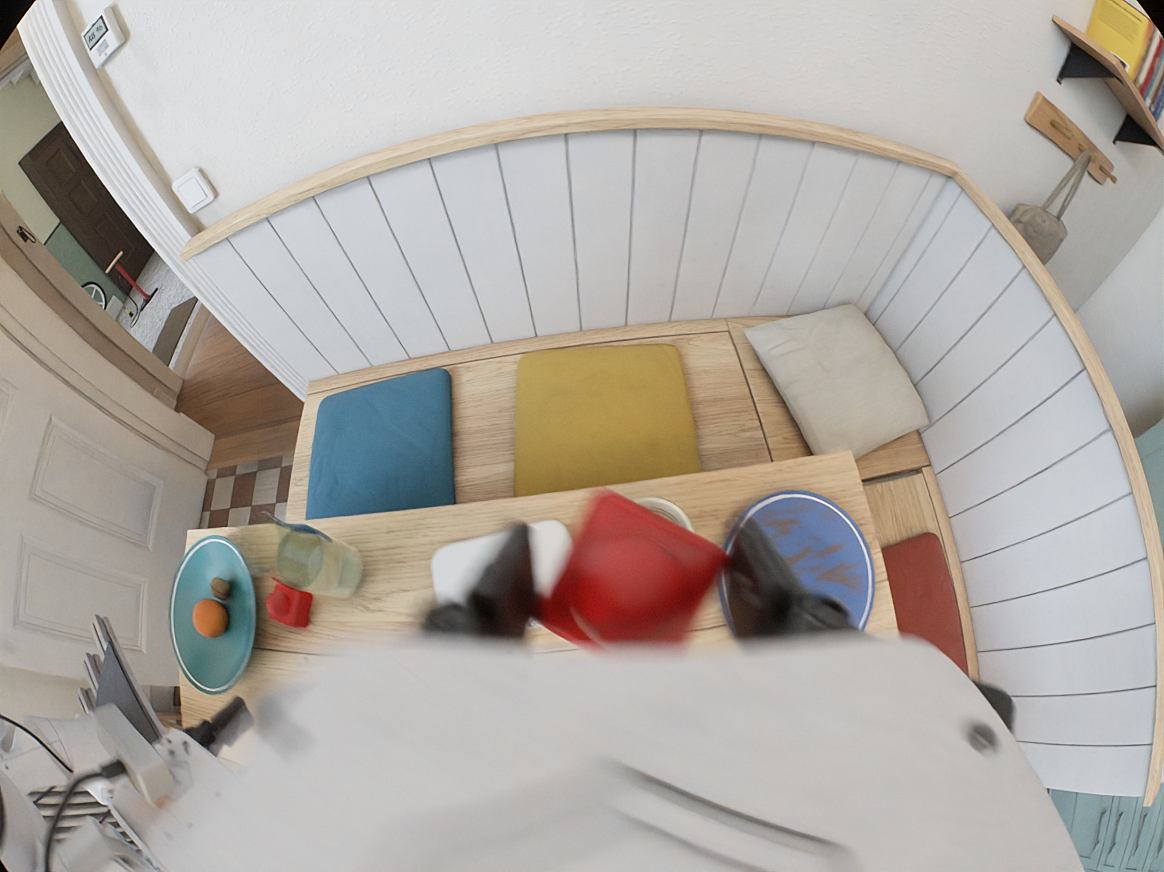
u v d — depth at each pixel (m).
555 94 0.483
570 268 0.773
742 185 0.613
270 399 1.498
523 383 0.873
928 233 0.641
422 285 0.750
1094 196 0.399
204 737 0.185
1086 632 0.302
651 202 0.645
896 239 0.705
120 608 0.756
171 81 0.230
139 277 2.353
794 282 0.849
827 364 0.760
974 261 0.534
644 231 0.705
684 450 0.792
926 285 0.697
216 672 0.372
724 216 0.678
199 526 1.263
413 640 0.052
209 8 0.168
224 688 0.352
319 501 0.777
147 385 1.346
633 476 0.771
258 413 1.474
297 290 0.675
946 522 0.723
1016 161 0.449
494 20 0.358
